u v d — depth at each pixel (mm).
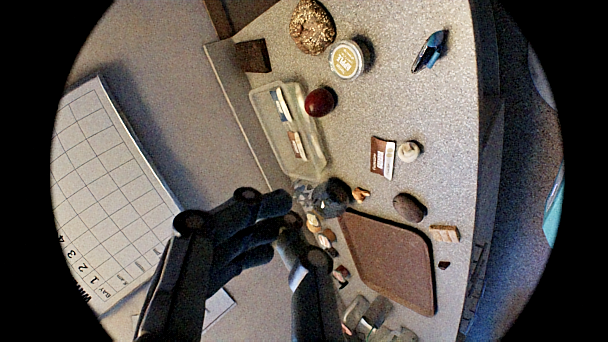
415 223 562
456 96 343
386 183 561
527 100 876
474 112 336
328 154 664
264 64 615
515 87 890
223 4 662
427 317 715
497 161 859
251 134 785
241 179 801
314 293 87
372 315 855
